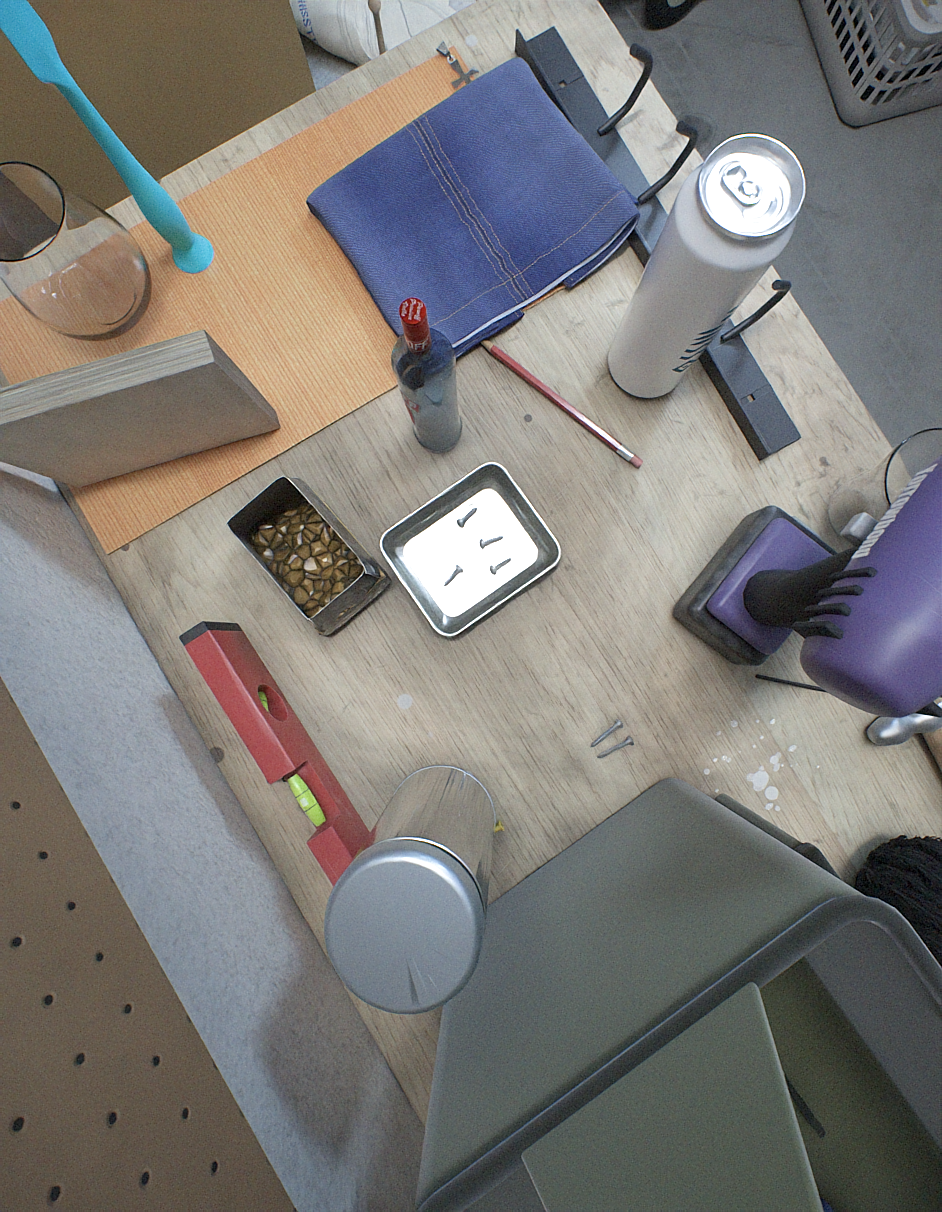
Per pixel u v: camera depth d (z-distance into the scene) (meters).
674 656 0.406
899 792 0.401
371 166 0.406
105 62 0.412
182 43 0.427
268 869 0.392
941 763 0.388
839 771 0.401
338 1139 0.310
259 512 0.392
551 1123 0.194
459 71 0.426
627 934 0.263
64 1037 0.188
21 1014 0.180
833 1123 0.380
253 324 0.417
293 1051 0.316
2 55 0.379
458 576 0.406
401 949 0.253
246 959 0.323
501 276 0.412
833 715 0.404
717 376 0.407
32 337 0.416
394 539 0.402
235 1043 0.282
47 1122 0.170
